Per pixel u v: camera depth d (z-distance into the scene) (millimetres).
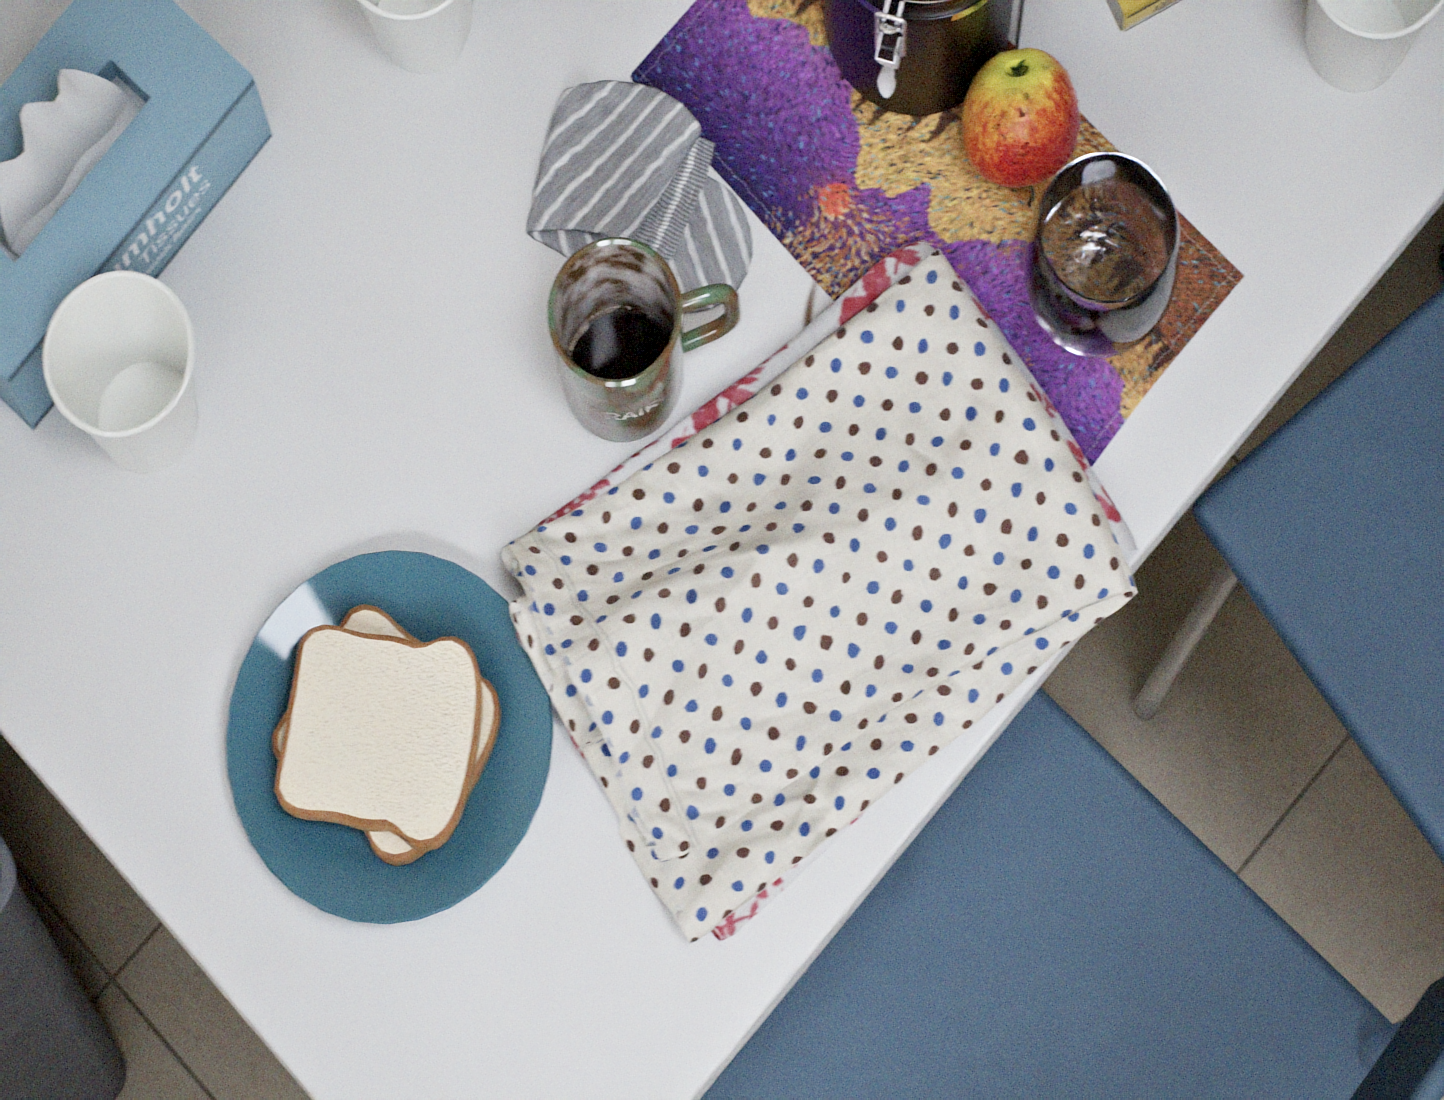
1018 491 2070
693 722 2050
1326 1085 2280
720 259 2156
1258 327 2137
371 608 2076
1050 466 2070
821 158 2174
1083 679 2839
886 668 2064
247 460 2131
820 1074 2290
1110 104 2179
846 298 2131
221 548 2116
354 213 2174
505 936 2046
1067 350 2135
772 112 2184
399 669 2053
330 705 2048
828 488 2077
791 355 2122
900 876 2325
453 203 2174
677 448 2108
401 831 2028
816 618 2062
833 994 2304
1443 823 2325
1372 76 2151
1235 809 2806
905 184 2168
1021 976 2304
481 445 2130
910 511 2068
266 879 2060
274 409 2140
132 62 2123
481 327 2151
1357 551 2377
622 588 2068
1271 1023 2291
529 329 2150
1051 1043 2292
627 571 2077
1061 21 2196
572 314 2106
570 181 2163
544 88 2193
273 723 2076
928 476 2075
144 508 2125
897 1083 2287
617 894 2051
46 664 2099
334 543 2115
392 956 2045
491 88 2194
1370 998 2762
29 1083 2546
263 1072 2770
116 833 2070
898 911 2318
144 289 2071
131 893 2813
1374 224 2153
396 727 2044
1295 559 2377
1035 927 2313
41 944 2374
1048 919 2314
